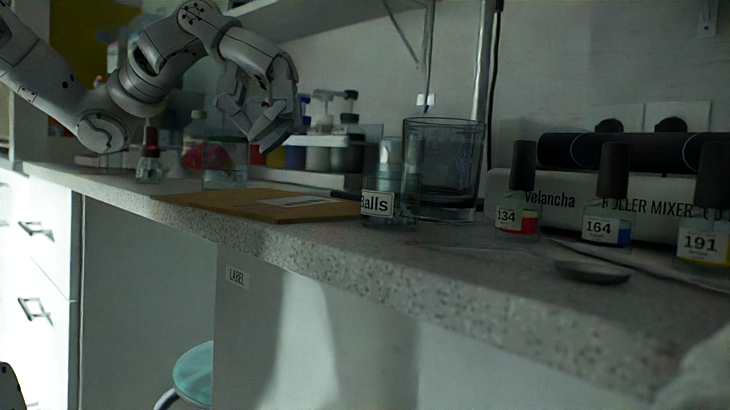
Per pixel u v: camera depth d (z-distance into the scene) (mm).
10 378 558
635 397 170
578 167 502
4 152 1935
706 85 684
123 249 943
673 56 714
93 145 615
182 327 1038
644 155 405
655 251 369
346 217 432
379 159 865
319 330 326
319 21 1218
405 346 267
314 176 941
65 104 589
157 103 608
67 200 902
